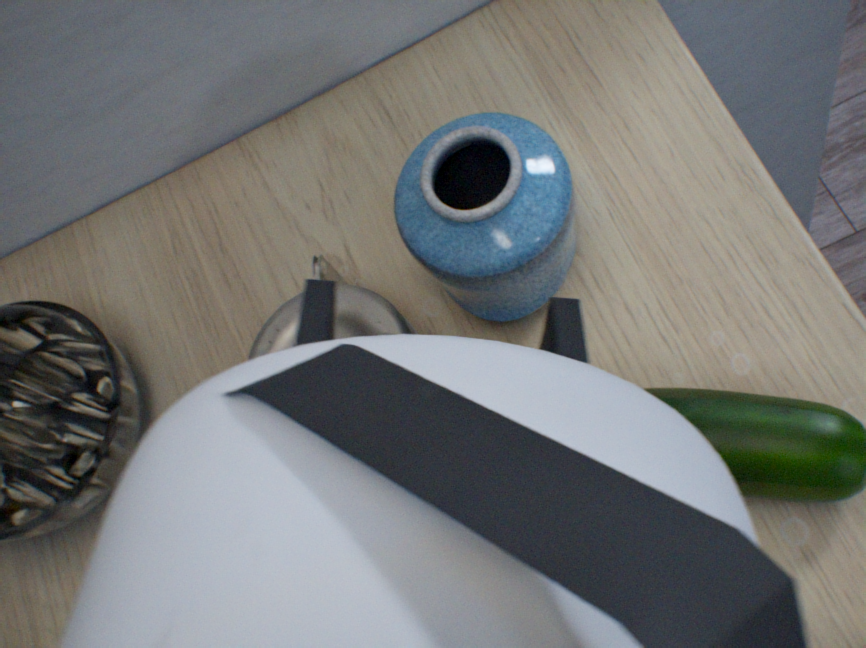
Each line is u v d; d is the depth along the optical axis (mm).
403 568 88
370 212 523
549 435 103
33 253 570
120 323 541
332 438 96
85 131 519
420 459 91
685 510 80
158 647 87
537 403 106
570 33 526
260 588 89
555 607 87
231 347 519
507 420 94
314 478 97
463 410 97
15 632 499
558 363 114
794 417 398
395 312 464
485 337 484
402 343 113
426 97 537
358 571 88
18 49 462
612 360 465
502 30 537
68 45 470
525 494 84
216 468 102
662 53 508
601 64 515
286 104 556
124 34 476
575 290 480
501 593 87
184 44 494
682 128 493
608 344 468
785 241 462
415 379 104
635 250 479
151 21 475
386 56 554
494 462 89
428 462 90
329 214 529
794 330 448
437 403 99
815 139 839
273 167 548
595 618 88
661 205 483
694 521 78
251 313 522
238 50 510
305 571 89
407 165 443
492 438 92
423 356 111
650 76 506
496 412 96
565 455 88
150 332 534
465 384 107
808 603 413
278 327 475
